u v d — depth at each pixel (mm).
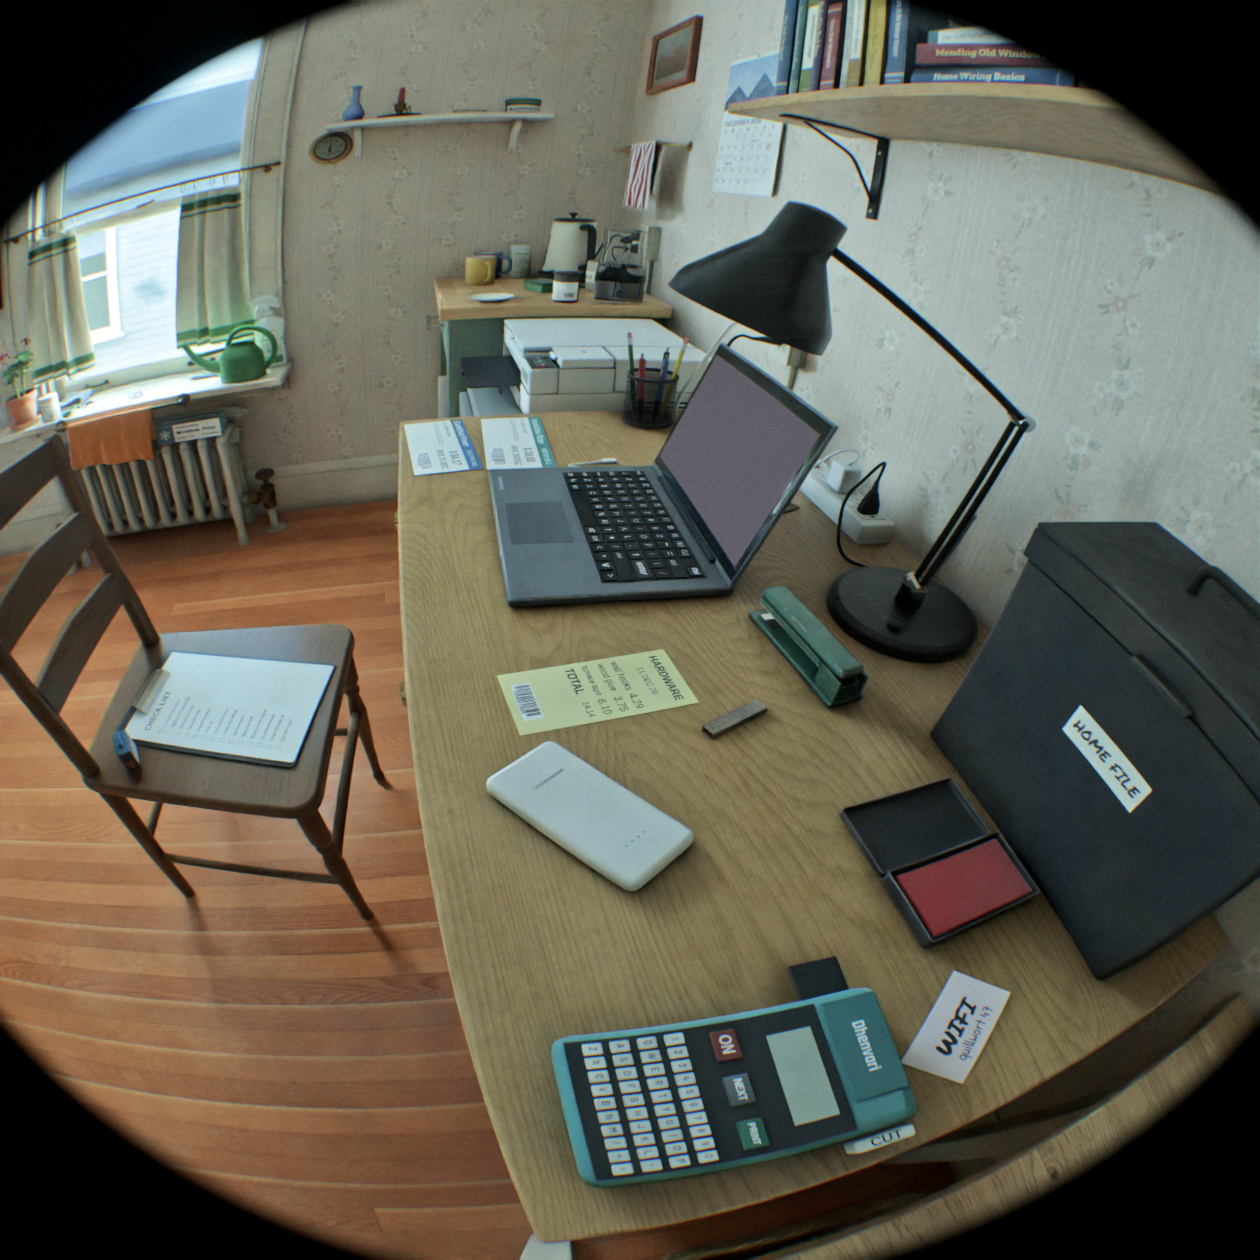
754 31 826
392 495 2309
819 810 511
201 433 1737
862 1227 234
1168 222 362
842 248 876
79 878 1005
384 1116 769
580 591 697
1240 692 288
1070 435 590
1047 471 634
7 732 1260
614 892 442
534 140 1538
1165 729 336
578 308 1441
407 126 1396
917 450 844
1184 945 380
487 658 624
